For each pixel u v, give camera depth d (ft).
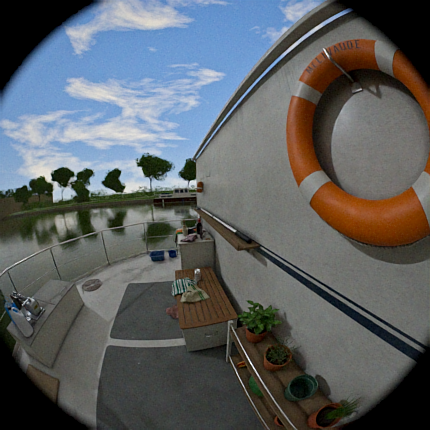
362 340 0.619
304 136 1.224
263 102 2.122
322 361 0.986
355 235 0.794
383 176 0.669
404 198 0.393
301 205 1.732
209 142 6.098
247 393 1.456
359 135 0.802
